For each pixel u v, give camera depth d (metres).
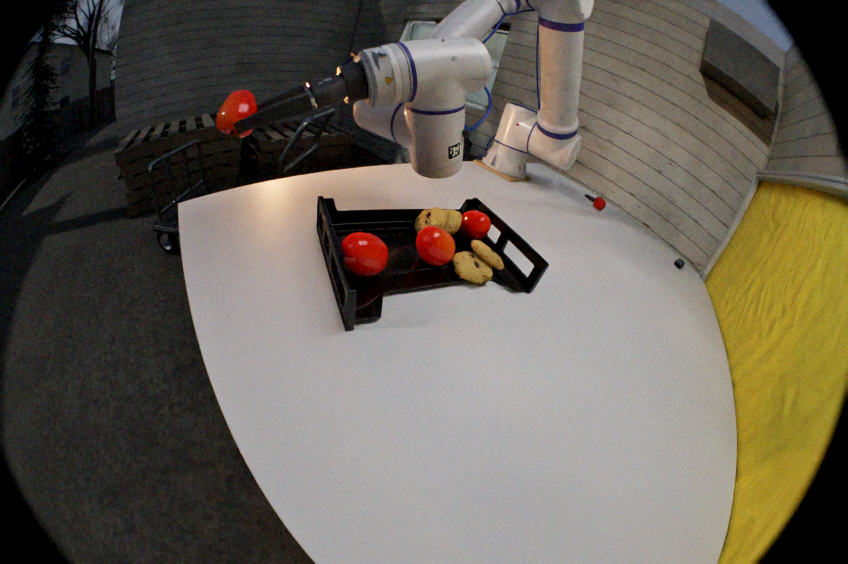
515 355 0.359
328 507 0.177
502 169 1.025
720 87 0.691
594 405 0.310
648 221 1.572
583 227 0.849
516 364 0.347
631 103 1.335
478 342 0.364
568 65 0.531
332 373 0.285
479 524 0.184
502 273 0.484
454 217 0.512
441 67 0.312
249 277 0.359
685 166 1.199
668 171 1.322
